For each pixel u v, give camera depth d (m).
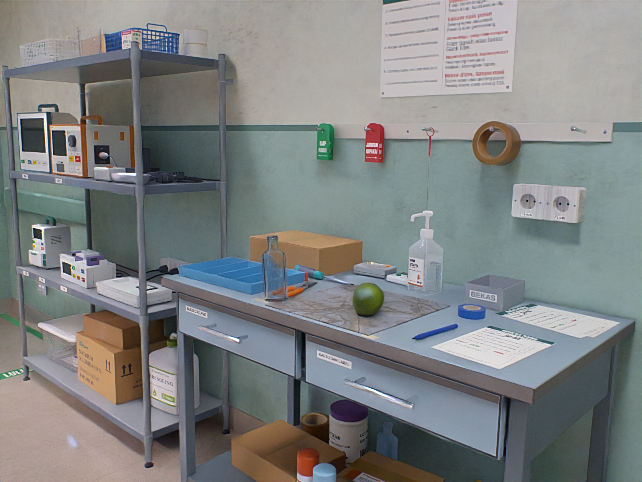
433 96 1.676
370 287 1.330
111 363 2.419
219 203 2.396
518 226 1.546
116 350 2.425
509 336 1.232
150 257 2.800
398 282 1.661
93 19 2.924
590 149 1.404
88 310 3.306
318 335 1.303
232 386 2.469
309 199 2.051
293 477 1.653
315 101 1.983
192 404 1.783
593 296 1.436
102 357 2.474
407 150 1.755
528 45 1.478
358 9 1.822
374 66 1.804
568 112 1.430
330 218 1.993
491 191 1.587
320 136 1.922
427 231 1.545
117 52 2.024
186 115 2.485
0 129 3.902
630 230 1.364
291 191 2.107
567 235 1.463
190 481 1.796
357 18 1.828
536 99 1.479
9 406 2.672
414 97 1.719
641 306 1.365
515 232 1.554
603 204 1.398
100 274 2.498
